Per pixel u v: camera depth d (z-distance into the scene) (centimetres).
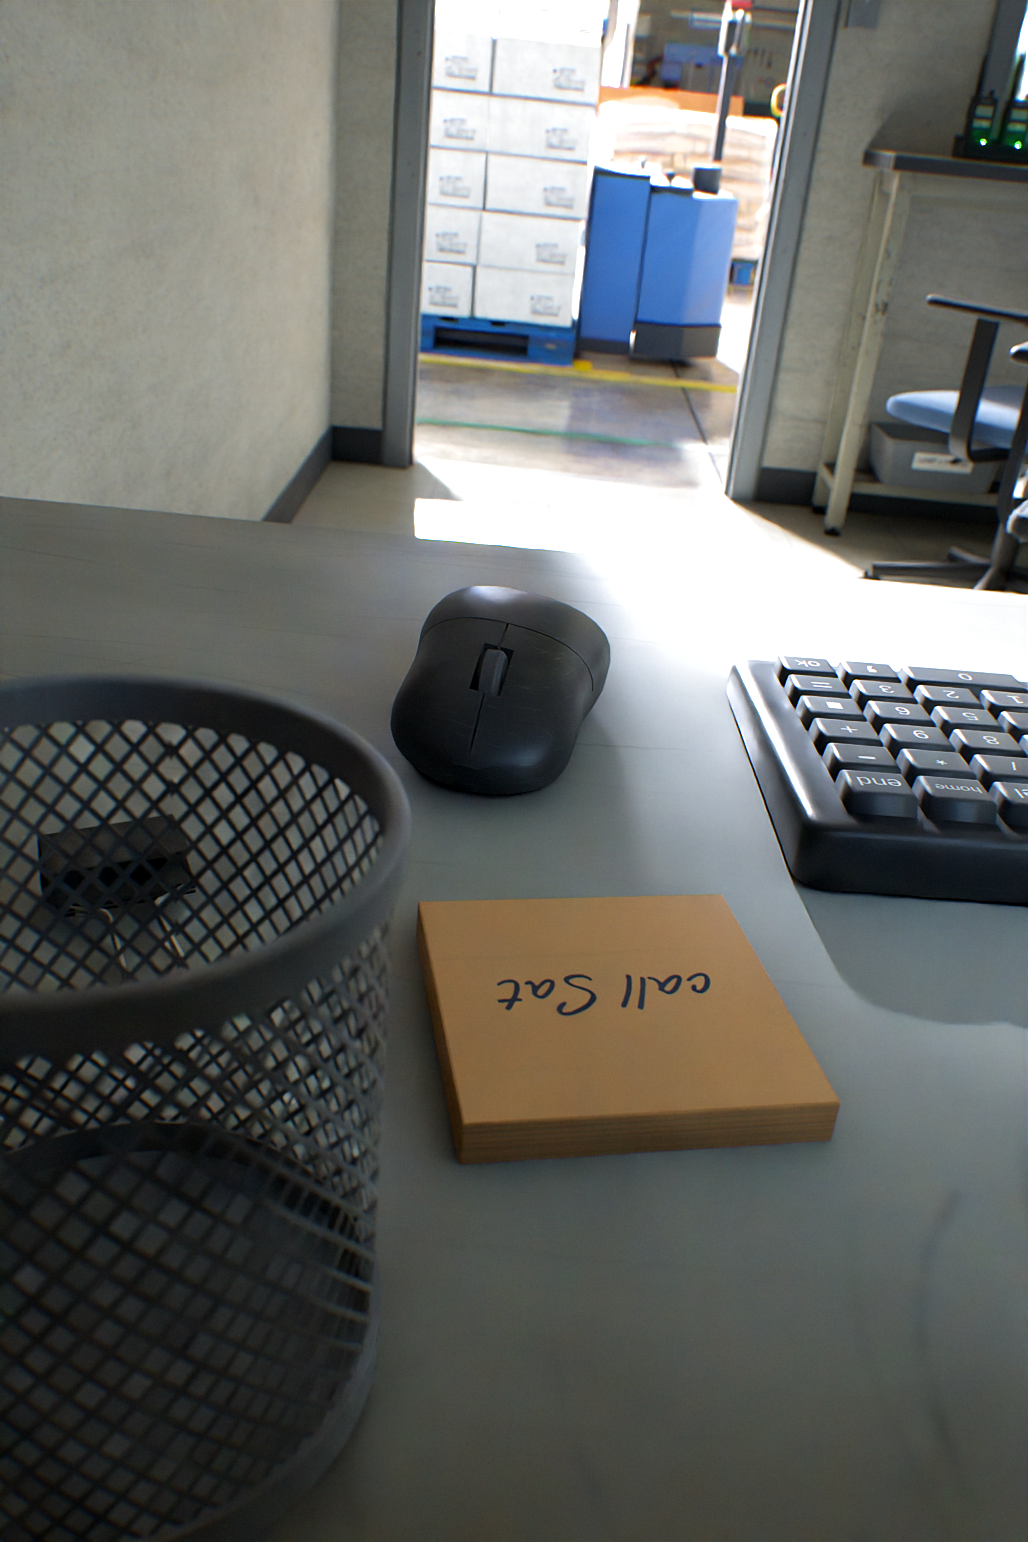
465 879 33.9
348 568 54.7
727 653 49.9
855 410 323.6
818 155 322.6
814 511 356.3
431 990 28.6
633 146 803.2
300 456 313.6
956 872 34.5
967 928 33.9
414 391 355.0
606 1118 24.9
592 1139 25.1
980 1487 19.8
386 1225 23.3
